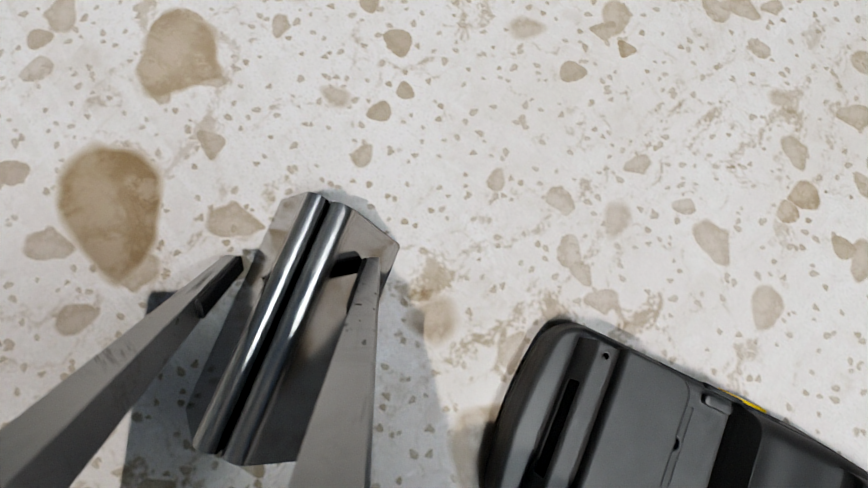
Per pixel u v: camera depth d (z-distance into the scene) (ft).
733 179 0.671
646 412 0.492
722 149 0.680
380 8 0.689
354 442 0.289
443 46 0.683
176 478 0.547
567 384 0.537
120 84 0.639
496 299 0.614
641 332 0.618
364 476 0.266
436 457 0.571
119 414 0.354
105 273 0.588
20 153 0.611
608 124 0.676
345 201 0.627
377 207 0.628
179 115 0.635
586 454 0.490
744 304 0.635
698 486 0.533
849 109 0.707
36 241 0.590
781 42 0.723
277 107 0.647
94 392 0.332
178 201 0.612
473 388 0.590
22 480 0.271
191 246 0.602
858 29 0.738
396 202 0.631
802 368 0.623
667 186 0.662
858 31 0.737
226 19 0.668
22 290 0.577
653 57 0.703
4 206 0.596
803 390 0.617
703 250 0.647
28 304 0.575
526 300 0.617
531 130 0.666
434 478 0.566
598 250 0.637
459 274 0.618
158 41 0.655
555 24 0.703
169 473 0.548
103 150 0.619
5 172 0.605
